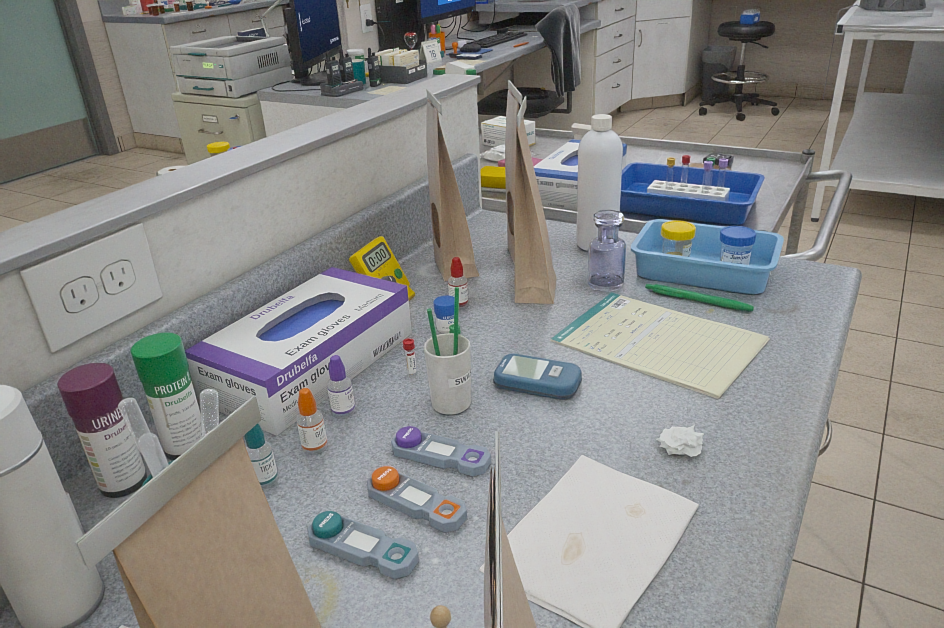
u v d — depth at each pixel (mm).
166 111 5023
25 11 4600
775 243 1015
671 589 552
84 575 548
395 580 573
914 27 2944
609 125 1027
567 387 766
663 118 5320
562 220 1342
